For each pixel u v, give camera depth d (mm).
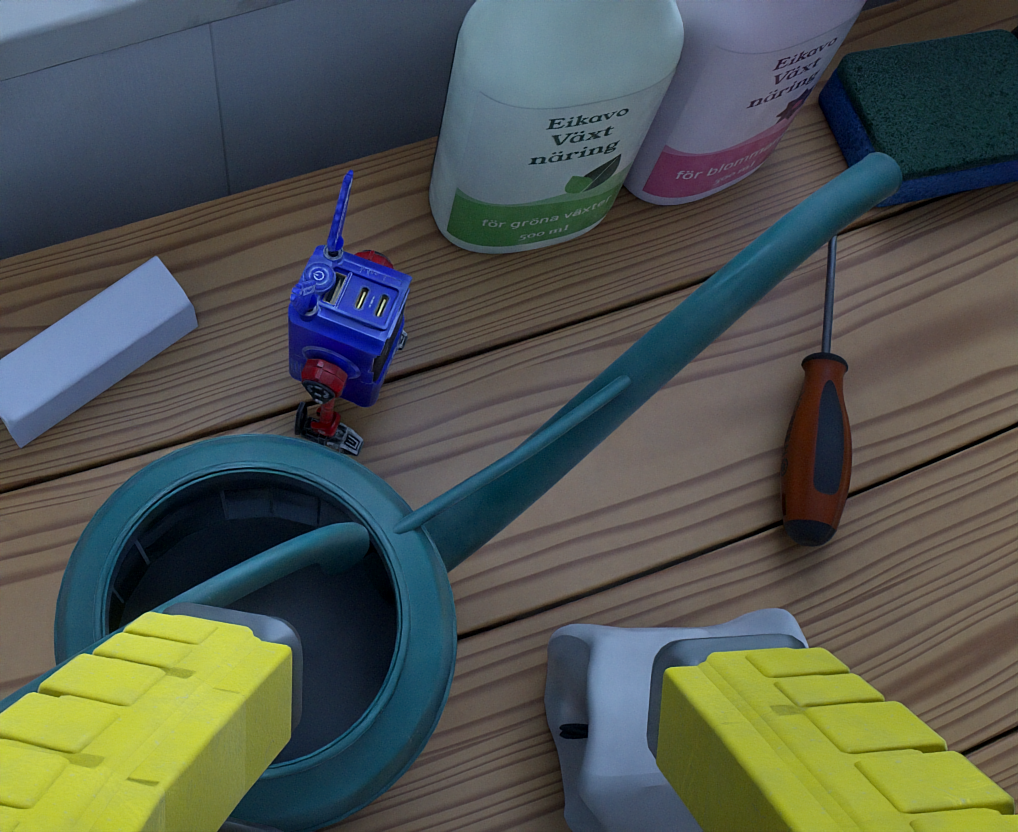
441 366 455
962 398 415
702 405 431
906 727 97
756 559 397
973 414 411
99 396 466
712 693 112
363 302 383
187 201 611
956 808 83
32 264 501
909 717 99
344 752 276
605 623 394
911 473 404
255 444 325
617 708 318
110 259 498
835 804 87
